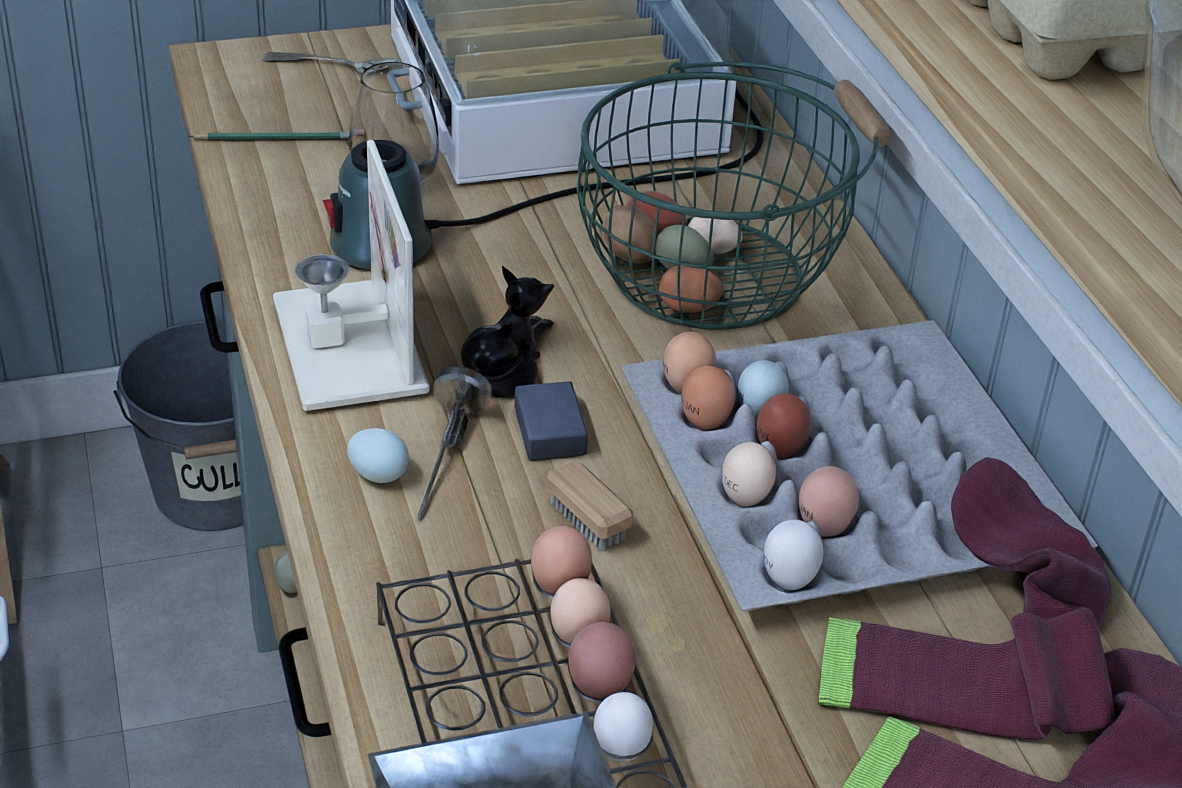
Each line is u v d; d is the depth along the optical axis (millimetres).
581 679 1238
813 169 1870
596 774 1005
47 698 2406
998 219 1531
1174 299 944
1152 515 1367
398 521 1435
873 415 1534
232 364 2191
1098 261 969
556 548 1305
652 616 1367
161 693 2421
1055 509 1445
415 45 1911
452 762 1012
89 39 2455
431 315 1647
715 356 1537
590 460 1502
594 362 1604
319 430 1516
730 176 1853
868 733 1288
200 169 1819
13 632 2494
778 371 1505
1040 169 1038
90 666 2452
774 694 1312
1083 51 1103
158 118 2553
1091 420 1432
